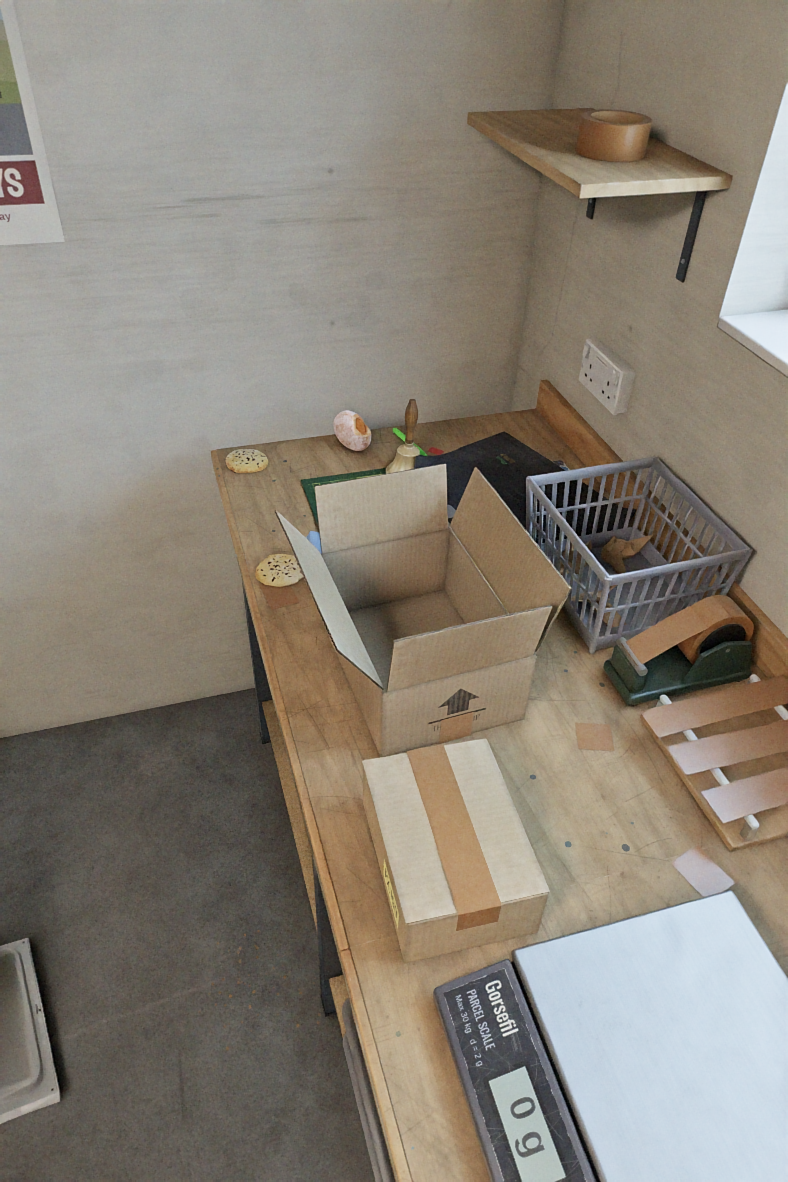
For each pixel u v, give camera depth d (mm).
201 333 1724
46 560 1961
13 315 1595
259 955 1846
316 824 1063
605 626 1350
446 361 1935
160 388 1774
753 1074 807
